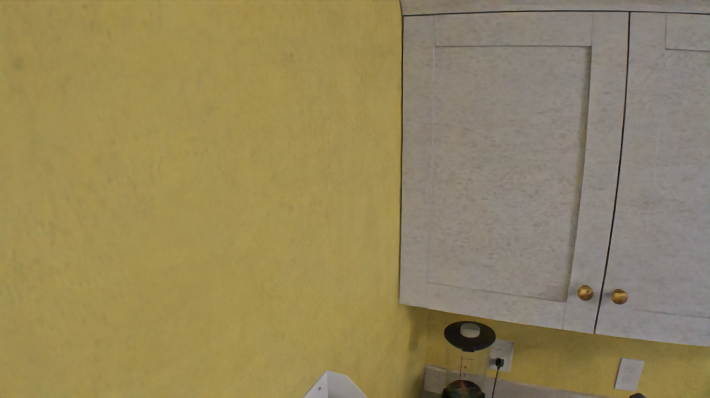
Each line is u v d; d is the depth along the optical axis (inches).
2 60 10.09
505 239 38.82
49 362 11.89
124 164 14.28
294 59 23.37
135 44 14.14
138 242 15.08
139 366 15.28
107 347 13.95
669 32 29.84
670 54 30.39
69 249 12.54
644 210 33.23
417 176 40.66
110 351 14.07
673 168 31.95
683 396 45.47
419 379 56.80
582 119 34.20
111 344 14.11
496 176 38.05
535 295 38.68
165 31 15.27
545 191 36.58
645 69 31.16
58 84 11.74
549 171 36.12
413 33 38.05
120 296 14.44
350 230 32.02
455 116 38.43
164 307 16.39
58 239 12.17
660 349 45.84
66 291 12.48
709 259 31.91
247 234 21.00
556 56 34.01
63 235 12.33
